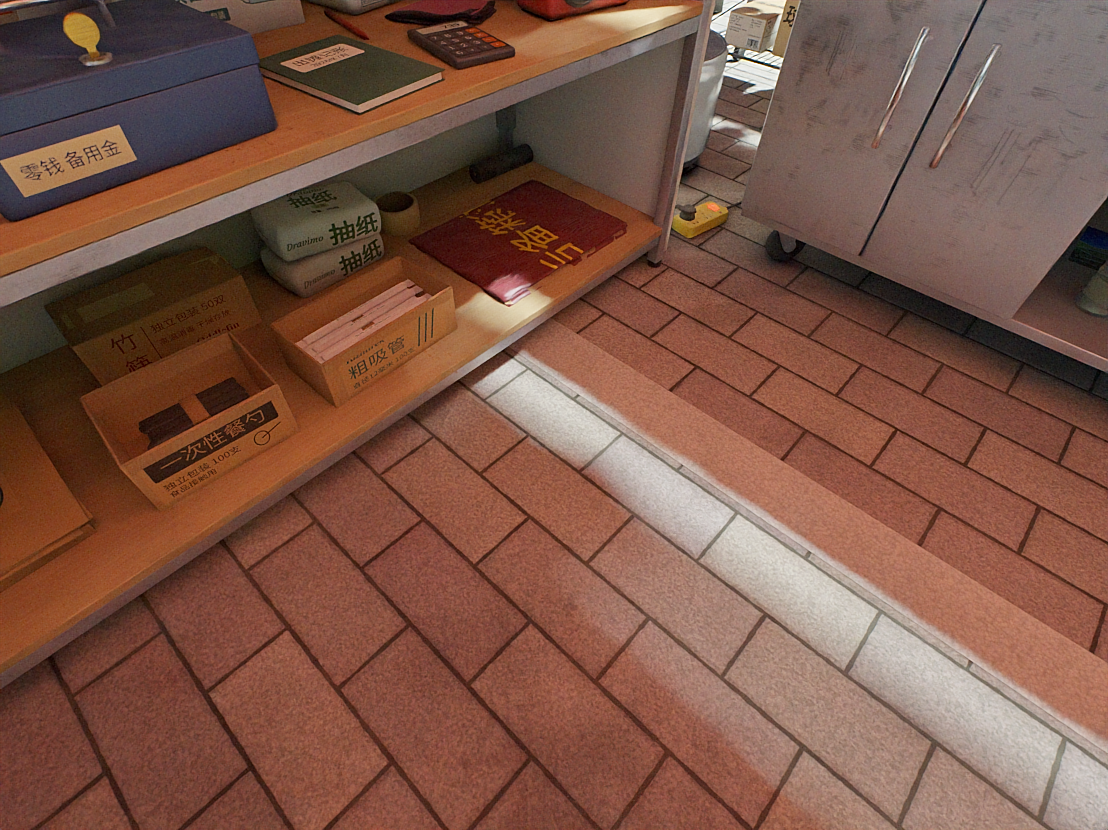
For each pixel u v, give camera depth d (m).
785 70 1.010
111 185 0.514
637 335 1.155
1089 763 0.679
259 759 0.666
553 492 0.910
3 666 0.638
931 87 0.883
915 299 1.248
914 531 0.876
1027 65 0.798
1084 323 0.990
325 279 1.051
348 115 0.627
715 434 0.992
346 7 0.836
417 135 0.669
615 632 0.768
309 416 0.872
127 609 0.777
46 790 0.643
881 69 0.914
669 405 1.034
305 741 0.679
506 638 0.761
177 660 0.735
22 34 0.520
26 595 0.684
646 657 0.748
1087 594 0.816
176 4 0.585
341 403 0.885
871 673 0.740
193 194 0.527
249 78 0.554
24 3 0.488
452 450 0.960
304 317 0.906
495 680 0.726
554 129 1.317
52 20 0.546
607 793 0.650
